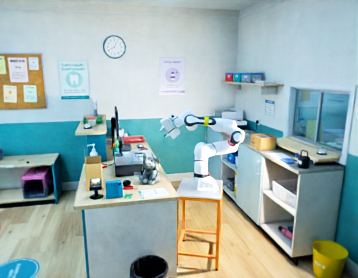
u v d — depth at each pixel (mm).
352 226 2430
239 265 2587
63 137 4070
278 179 3002
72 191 4192
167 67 4169
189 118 2371
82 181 2472
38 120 3948
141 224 2158
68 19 3759
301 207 2454
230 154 3878
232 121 2406
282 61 3267
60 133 4049
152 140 4367
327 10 2576
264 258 2684
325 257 2313
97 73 3984
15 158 3832
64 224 3284
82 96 3998
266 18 3540
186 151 4529
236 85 4288
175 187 4336
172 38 4104
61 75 3880
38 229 3180
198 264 2600
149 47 4061
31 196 3771
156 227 2191
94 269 2154
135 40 3999
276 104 3427
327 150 2682
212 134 4283
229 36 4279
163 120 2448
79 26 3806
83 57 3899
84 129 3026
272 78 3481
